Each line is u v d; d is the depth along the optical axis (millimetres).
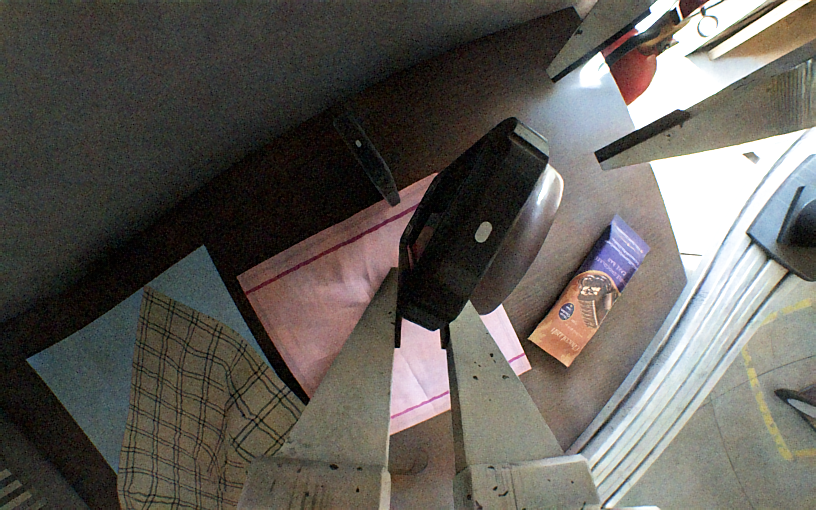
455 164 100
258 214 302
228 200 299
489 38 280
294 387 325
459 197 60
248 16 147
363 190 299
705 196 1023
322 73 244
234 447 267
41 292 311
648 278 312
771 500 1213
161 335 316
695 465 1190
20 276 261
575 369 324
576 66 69
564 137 293
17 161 153
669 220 303
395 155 295
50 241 232
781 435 1169
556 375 325
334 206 301
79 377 327
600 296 288
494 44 280
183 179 280
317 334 317
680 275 312
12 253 224
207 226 303
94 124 154
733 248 270
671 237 306
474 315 85
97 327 317
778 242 259
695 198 1025
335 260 307
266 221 303
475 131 292
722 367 285
